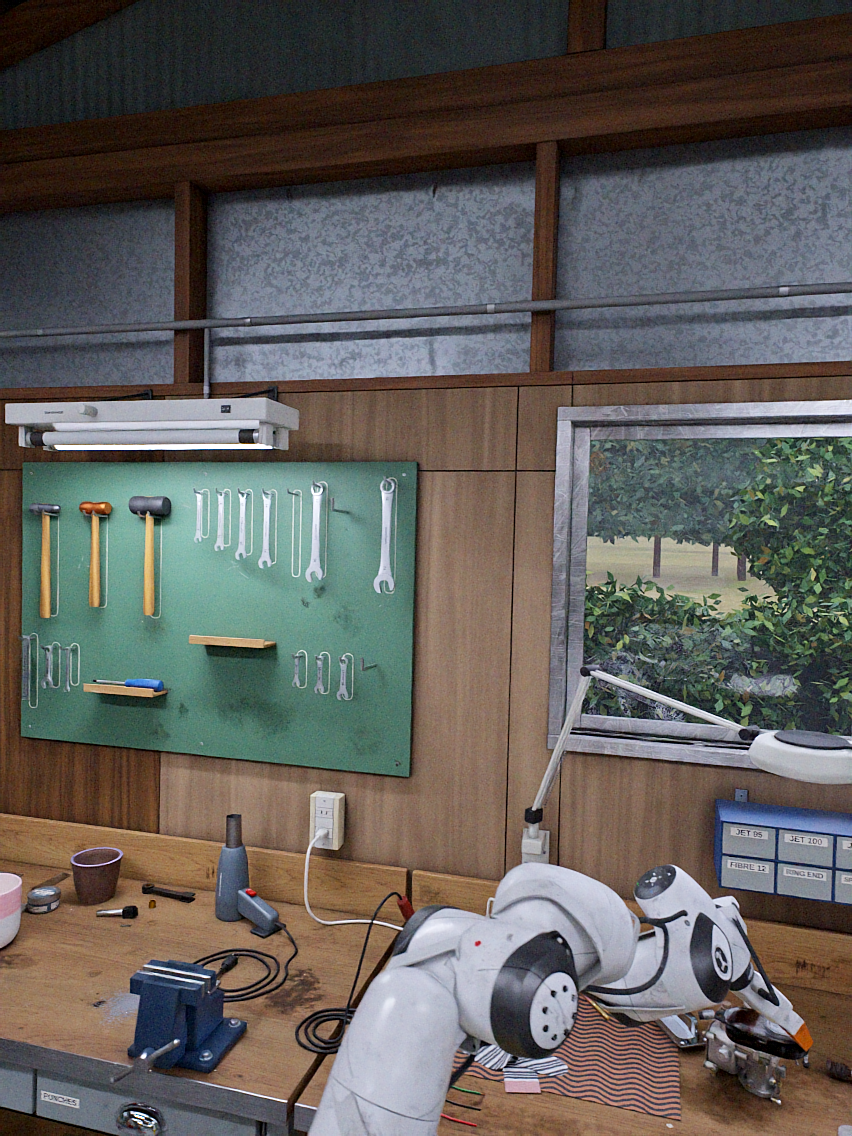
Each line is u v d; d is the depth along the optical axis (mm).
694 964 1055
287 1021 1514
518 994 769
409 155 1875
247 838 2043
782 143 1740
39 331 2132
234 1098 1327
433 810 1907
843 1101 1343
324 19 2019
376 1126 721
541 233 1802
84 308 2226
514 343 1908
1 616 2229
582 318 1863
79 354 2235
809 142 1726
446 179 1941
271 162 1970
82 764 2172
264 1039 1460
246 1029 1488
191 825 2086
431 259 1956
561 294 1875
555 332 1881
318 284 2038
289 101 1973
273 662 1993
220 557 2024
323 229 2030
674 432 1787
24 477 2177
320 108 1952
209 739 2048
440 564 1885
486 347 1926
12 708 2228
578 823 1814
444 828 1901
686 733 1799
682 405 1720
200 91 2118
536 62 1810
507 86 1829
